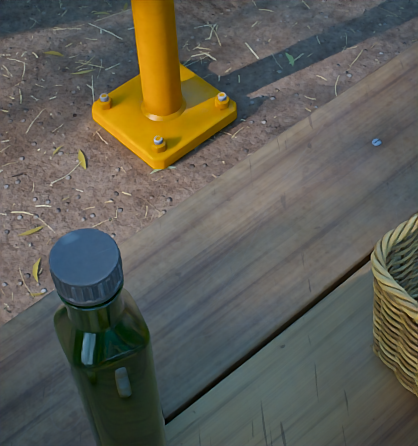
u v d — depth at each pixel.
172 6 1.620
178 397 0.612
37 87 1.933
